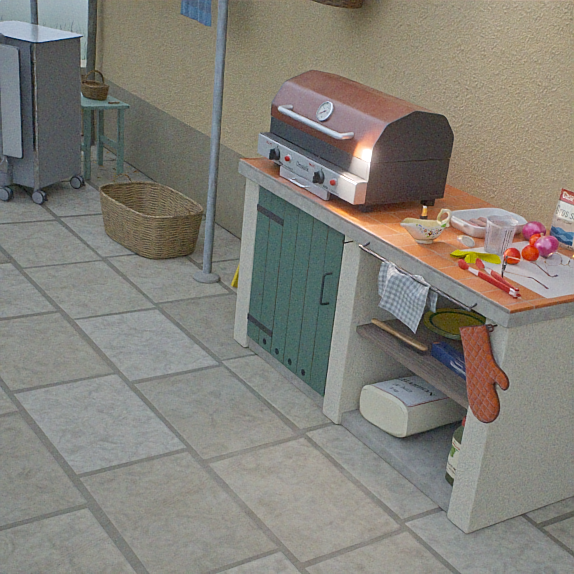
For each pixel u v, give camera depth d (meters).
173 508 3.038
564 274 3.087
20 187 5.682
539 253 3.197
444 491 3.223
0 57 5.075
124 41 6.186
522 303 2.811
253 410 3.657
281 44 4.753
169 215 5.286
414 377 3.667
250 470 3.283
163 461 3.268
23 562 2.735
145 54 5.975
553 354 2.985
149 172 6.191
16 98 5.134
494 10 3.585
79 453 3.252
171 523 2.968
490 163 3.709
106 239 5.095
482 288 2.881
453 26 3.769
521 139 3.564
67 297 4.374
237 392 3.769
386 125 3.290
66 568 2.732
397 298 3.078
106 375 3.764
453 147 3.863
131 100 6.240
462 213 3.446
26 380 3.650
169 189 5.256
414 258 3.061
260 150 3.788
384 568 2.901
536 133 3.502
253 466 3.307
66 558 2.769
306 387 3.799
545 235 3.445
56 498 3.012
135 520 2.961
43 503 2.983
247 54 5.021
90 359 3.861
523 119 3.543
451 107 3.840
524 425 3.048
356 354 3.538
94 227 5.236
